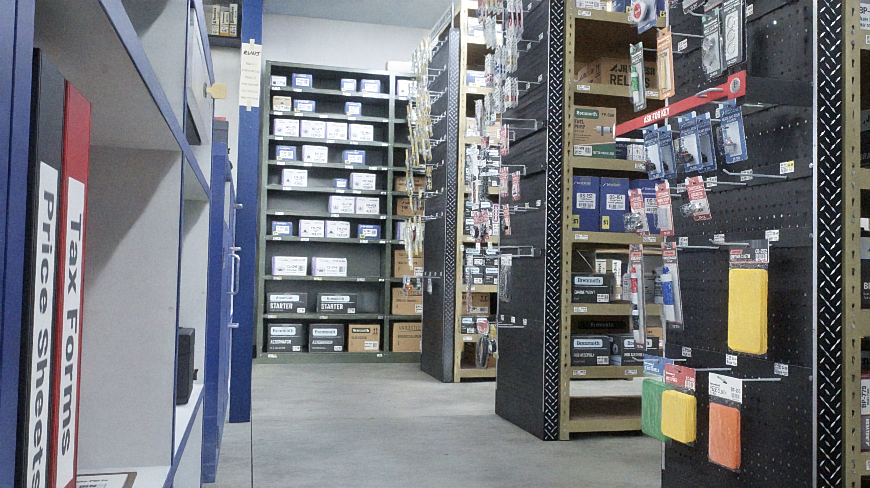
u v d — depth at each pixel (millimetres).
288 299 5472
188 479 1314
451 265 4657
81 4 352
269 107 5451
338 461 2652
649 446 2996
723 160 1939
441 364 4665
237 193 3324
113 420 759
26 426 318
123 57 440
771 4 1769
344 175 5927
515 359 3392
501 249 3631
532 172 3198
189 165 890
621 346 3158
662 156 2109
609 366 3128
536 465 2656
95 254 760
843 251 1630
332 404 3795
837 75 1630
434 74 5092
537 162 3203
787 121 1711
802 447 1634
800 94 1623
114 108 581
